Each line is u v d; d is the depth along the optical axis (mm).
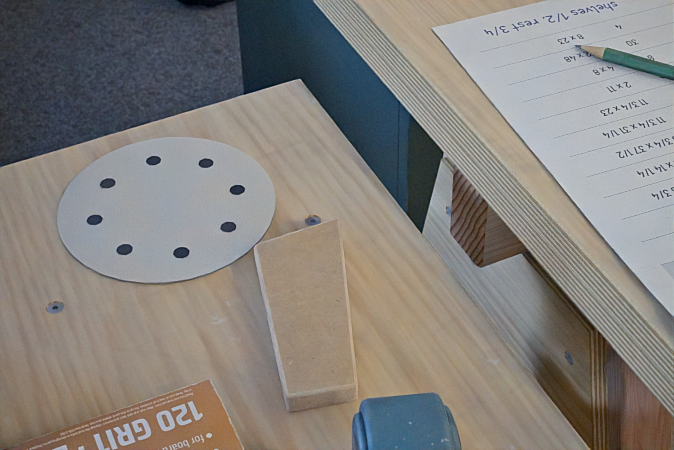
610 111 660
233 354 619
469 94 675
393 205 699
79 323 637
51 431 585
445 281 654
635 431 752
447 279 655
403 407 501
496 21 726
